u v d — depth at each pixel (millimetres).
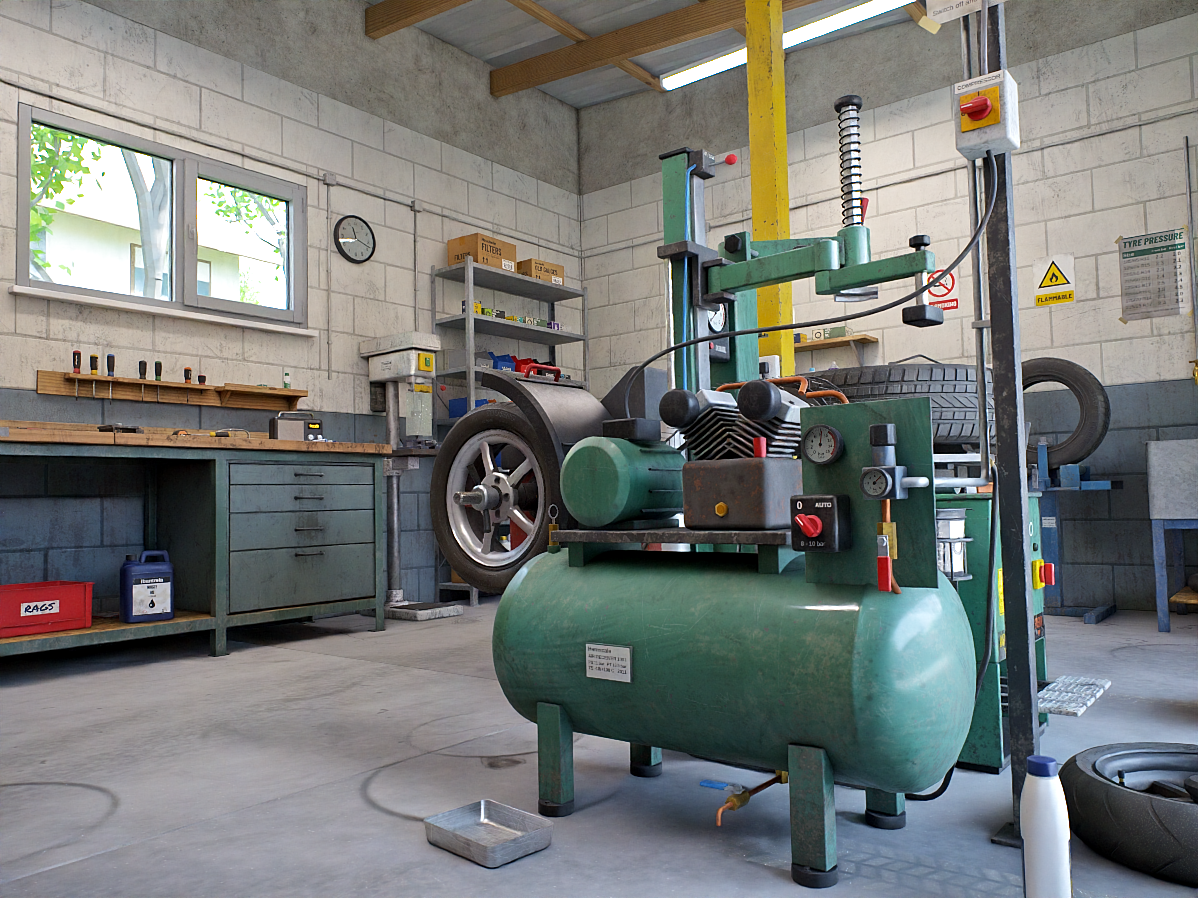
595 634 1660
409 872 1478
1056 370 4304
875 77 5355
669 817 1705
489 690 2898
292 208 4811
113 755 2228
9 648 3106
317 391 4895
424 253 5544
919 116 5185
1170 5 4424
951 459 2026
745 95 5906
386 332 5283
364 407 5132
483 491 2811
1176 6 4408
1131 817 1404
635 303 6420
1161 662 3108
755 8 3231
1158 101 4445
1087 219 4627
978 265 1632
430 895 1389
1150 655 3243
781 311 3143
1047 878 1193
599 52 5483
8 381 3734
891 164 5279
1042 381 4454
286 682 3107
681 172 2333
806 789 1407
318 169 4975
